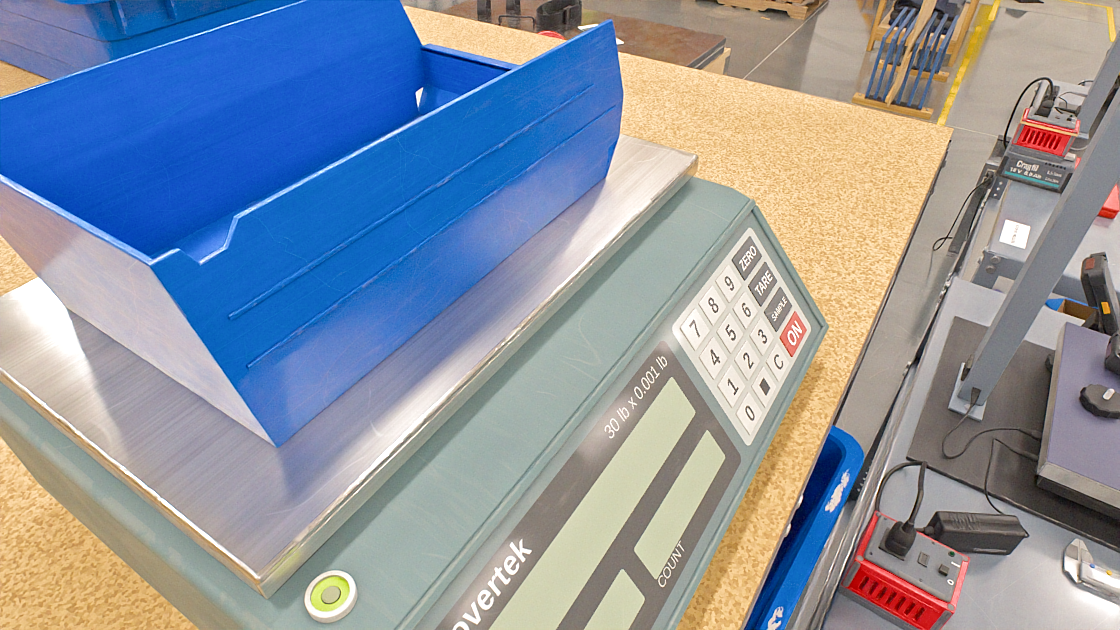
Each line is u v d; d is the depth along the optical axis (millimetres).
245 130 385
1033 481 975
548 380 327
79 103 308
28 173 300
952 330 1230
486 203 329
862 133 805
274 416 259
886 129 815
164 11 960
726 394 392
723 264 426
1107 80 1723
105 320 293
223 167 381
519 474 289
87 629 346
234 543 236
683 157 460
